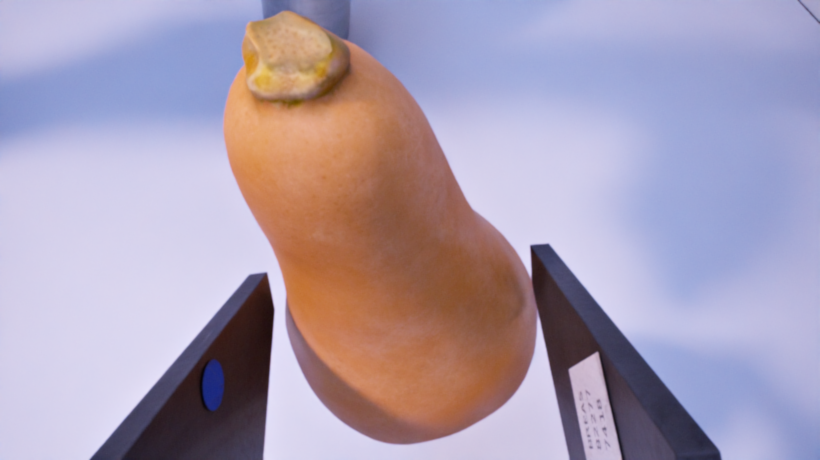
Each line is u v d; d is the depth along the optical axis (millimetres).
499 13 519
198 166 378
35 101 384
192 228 353
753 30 571
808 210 450
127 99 397
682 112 488
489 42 495
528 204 407
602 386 77
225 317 103
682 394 348
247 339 110
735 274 404
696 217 427
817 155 486
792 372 369
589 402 85
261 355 117
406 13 497
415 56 470
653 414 61
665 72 513
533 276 124
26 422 282
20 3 428
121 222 347
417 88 451
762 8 595
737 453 334
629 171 441
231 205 366
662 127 474
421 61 468
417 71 461
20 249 328
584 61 503
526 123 450
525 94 468
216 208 363
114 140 378
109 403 293
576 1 548
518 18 520
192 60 427
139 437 69
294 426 301
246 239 355
